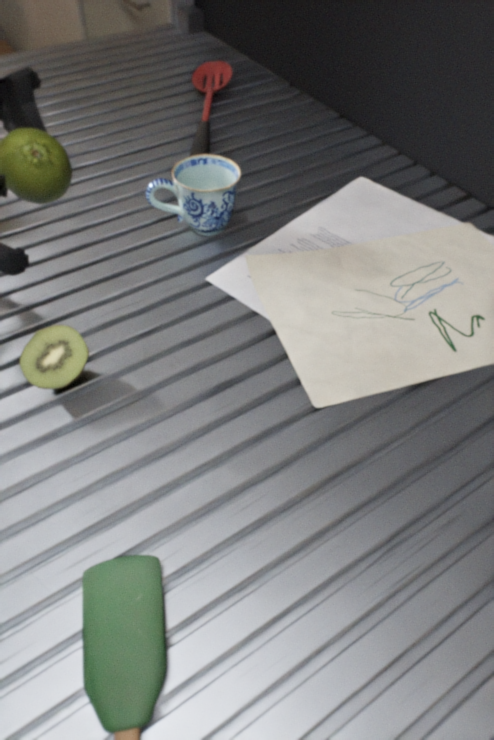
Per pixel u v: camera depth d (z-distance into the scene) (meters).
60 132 0.818
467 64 0.671
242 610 0.388
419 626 0.385
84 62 0.983
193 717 0.346
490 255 0.657
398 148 0.813
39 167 0.454
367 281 0.620
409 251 0.657
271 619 0.385
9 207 0.692
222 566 0.408
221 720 0.345
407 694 0.358
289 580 0.403
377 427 0.493
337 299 0.599
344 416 0.499
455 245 0.668
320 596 0.408
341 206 0.715
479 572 0.411
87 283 0.607
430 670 0.367
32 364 0.487
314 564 0.411
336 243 0.664
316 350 0.549
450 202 0.733
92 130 0.825
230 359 0.539
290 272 0.625
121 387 0.513
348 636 0.391
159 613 0.373
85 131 0.822
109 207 0.698
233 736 0.341
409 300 0.601
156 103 0.889
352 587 0.401
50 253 0.636
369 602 0.394
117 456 0.465
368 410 0.506
